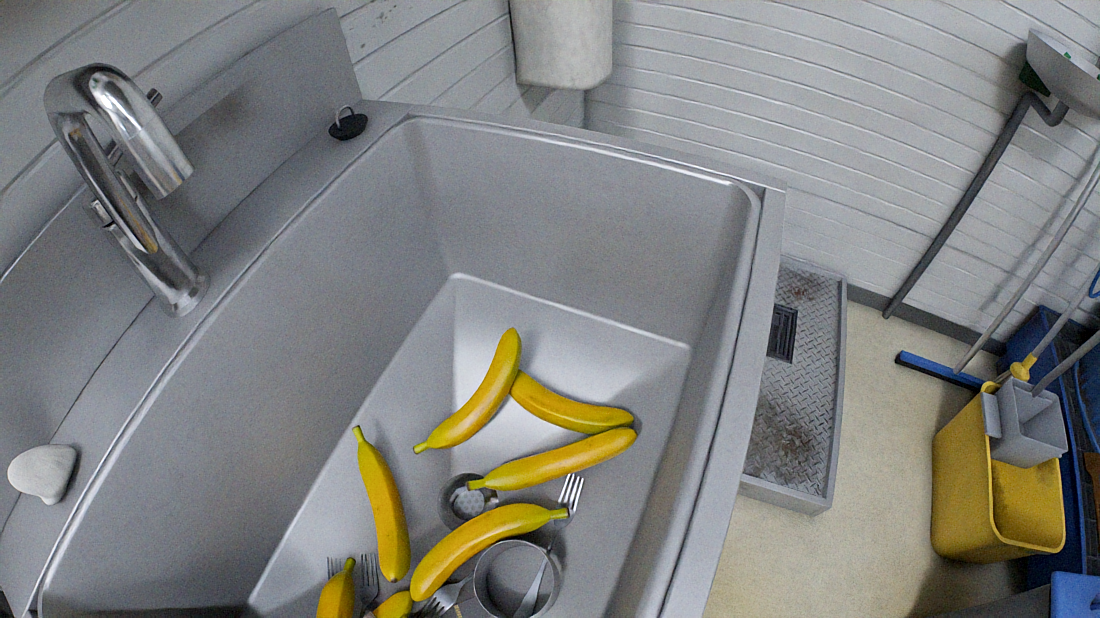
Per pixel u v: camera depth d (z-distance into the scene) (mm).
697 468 228
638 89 1166
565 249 516
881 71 842
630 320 572
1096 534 601
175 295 282
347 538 427
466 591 401
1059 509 689
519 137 415
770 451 1041
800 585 910
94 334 254
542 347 568
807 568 932
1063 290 945
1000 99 724
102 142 232
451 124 433
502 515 415
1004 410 823
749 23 904
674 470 279
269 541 399
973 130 817
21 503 185
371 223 445
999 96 721
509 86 841
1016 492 866
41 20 142
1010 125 732
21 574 154
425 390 534
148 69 248
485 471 476
